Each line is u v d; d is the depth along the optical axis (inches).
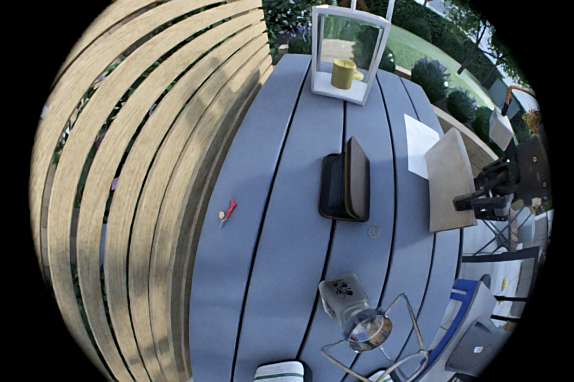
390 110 11.32
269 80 13.36
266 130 11.07
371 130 10.60
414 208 8.53
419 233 7.97
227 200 9.57
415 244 7.79
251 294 7.70
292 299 7.51
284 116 11.41
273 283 7.88
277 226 8.89
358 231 8.47
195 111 9.98
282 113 11.54
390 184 9.18
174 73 6.24
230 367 5.56
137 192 6.35
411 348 4.85
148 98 5.26
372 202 8.92
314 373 5.33
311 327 6.84
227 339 6.57
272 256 8.37
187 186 12.08
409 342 5.18
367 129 10.64
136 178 6.13
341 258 8.08
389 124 10.95
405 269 7.37
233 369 5.79
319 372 5.33
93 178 2.94
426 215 8.27
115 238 4.52
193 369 4.94
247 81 16.29
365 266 7.79
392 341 5.60
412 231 8.08
